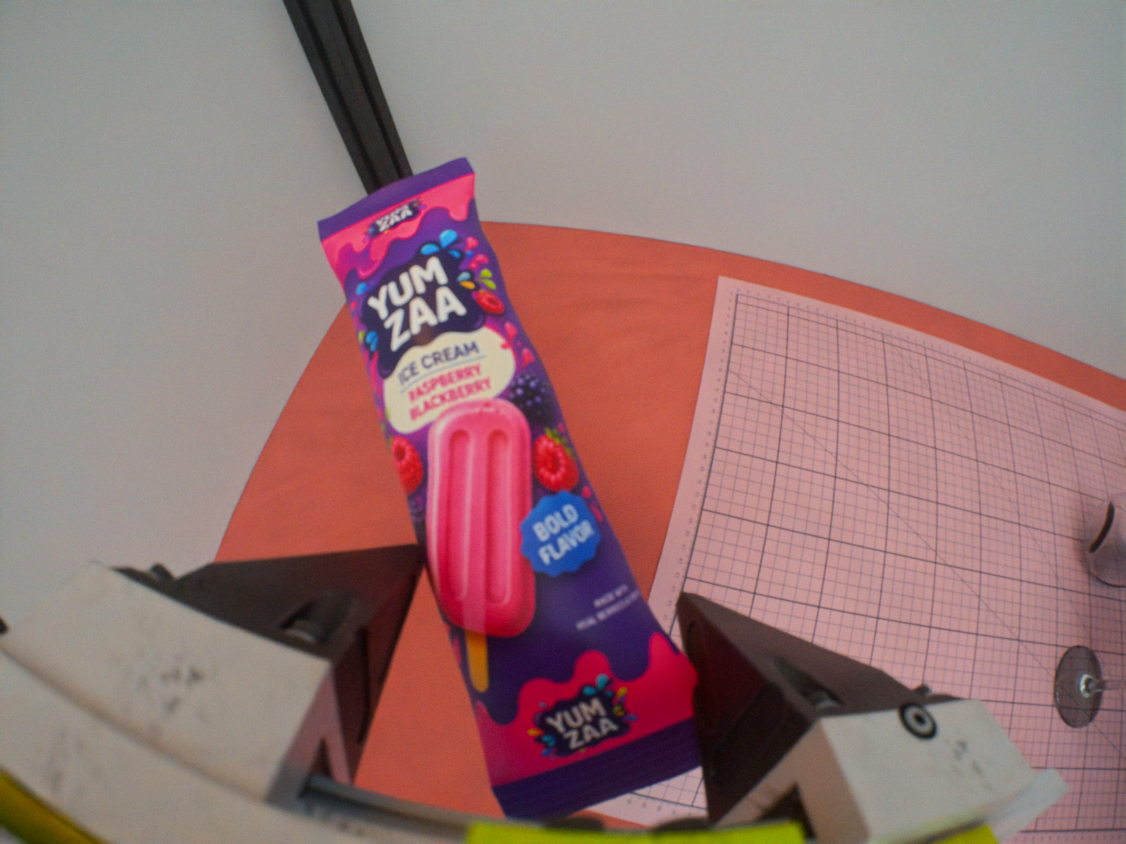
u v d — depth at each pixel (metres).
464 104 0.368
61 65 0.129
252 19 0.235
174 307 0.272
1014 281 0.303
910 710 0.052
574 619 0.091
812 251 0.395
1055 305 0.294
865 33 0.205
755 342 0.380
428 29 0.301
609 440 0.358
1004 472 0.288
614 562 0.100
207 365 0.315
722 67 0.274
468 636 0.094
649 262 0.441
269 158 0.314
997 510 0.276
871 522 0.295
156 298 0.254
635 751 0.092
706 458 0.338
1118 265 0.220
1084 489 0.261
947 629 0.245
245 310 0.342
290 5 0.253
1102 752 0.158
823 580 0.283
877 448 0.321
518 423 0.105
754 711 0.069
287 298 0.387
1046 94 0.165
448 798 0.247
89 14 0.128
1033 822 0.154
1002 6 0.139
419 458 0.106
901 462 0.312
